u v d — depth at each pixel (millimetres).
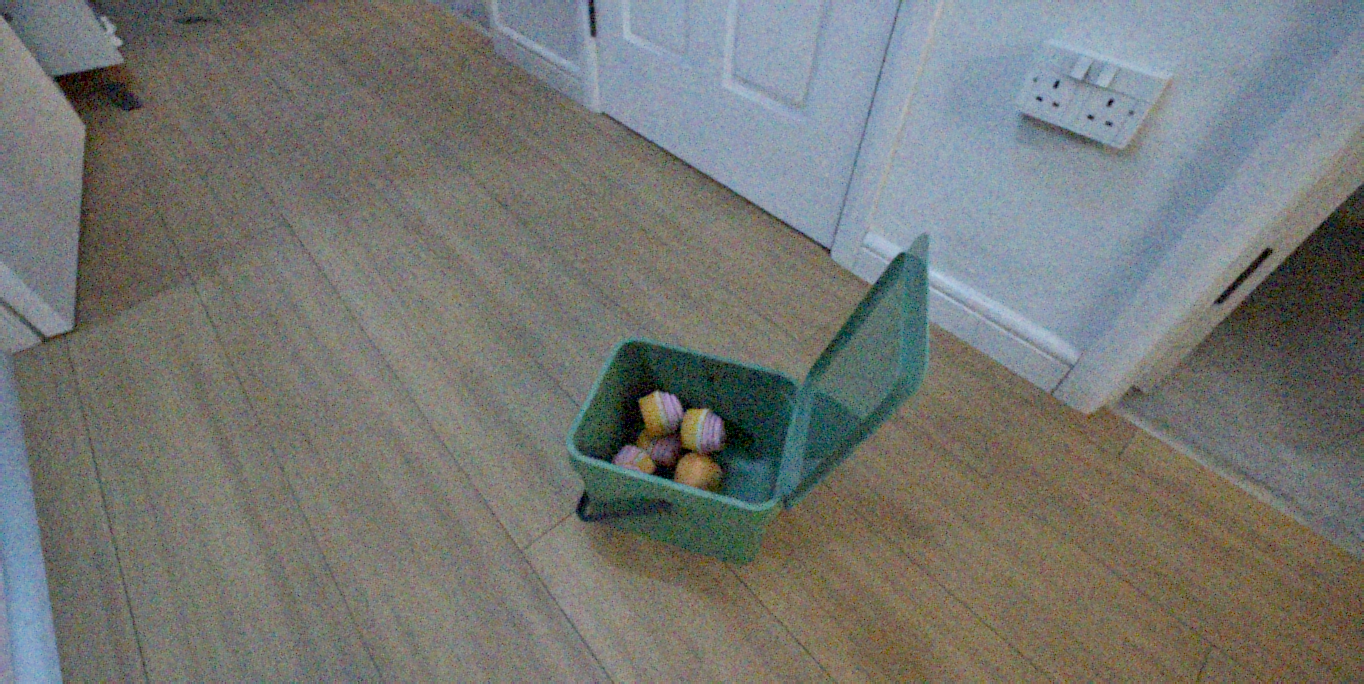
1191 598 734
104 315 997
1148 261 773
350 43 1869
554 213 1260
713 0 1118
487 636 670
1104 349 858
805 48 1018
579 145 1470
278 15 2016
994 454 872
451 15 2084
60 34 1455
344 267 1109
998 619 706
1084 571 752
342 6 2104
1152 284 770
